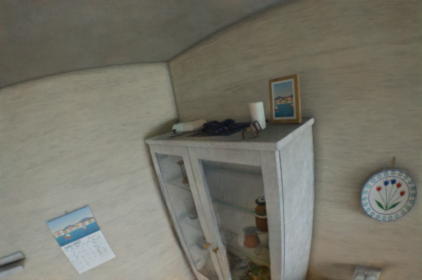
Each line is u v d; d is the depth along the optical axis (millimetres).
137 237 1063
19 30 263
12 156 544
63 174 765
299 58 640
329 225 711
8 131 528
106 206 937
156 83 1199
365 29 426
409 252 406
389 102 443
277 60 708
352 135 573
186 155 742
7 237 439
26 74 530
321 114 644
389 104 445
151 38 761
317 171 711
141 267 1051
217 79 968
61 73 744
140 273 1037
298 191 578
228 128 728
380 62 428
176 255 1275
